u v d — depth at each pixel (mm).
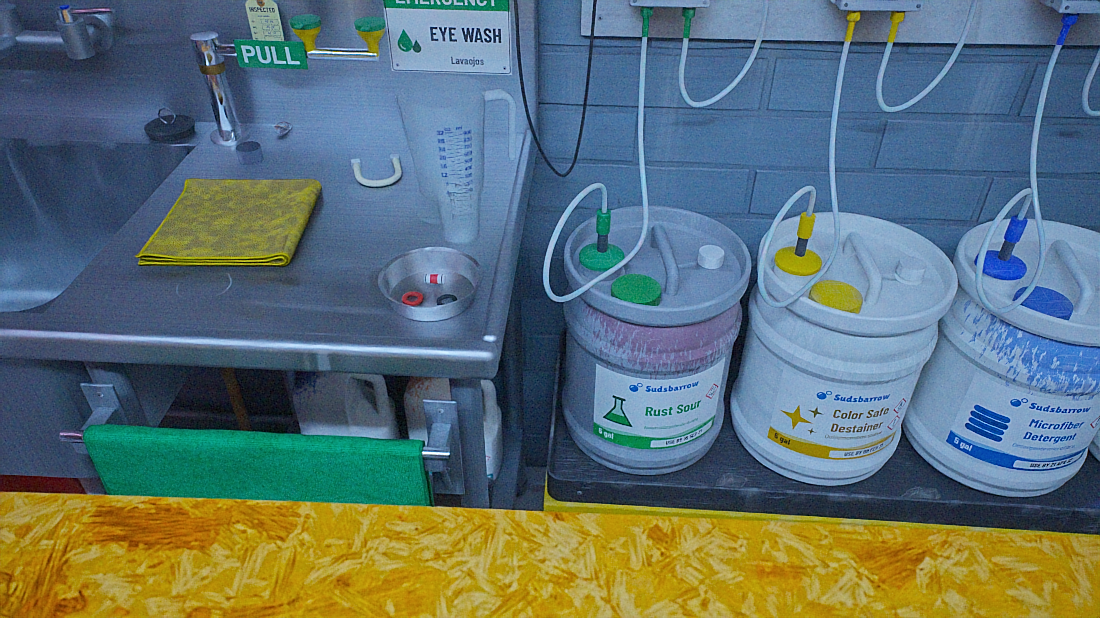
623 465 1371
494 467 1626
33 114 1444
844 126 1389
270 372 1836
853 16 1189
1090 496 1372
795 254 1248
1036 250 1331
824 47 1309
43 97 1422
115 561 799
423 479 964
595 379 1297
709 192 1482
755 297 1315
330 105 1393
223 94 1325
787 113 1384
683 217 1373
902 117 1375
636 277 1235
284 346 947
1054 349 1175
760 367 1320
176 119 1398
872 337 1178
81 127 1409
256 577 784
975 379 1269
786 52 1321
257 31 1309
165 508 849
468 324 989
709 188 1477
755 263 1573
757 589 775
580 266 1288
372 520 836
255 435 956
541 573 788
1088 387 1191
